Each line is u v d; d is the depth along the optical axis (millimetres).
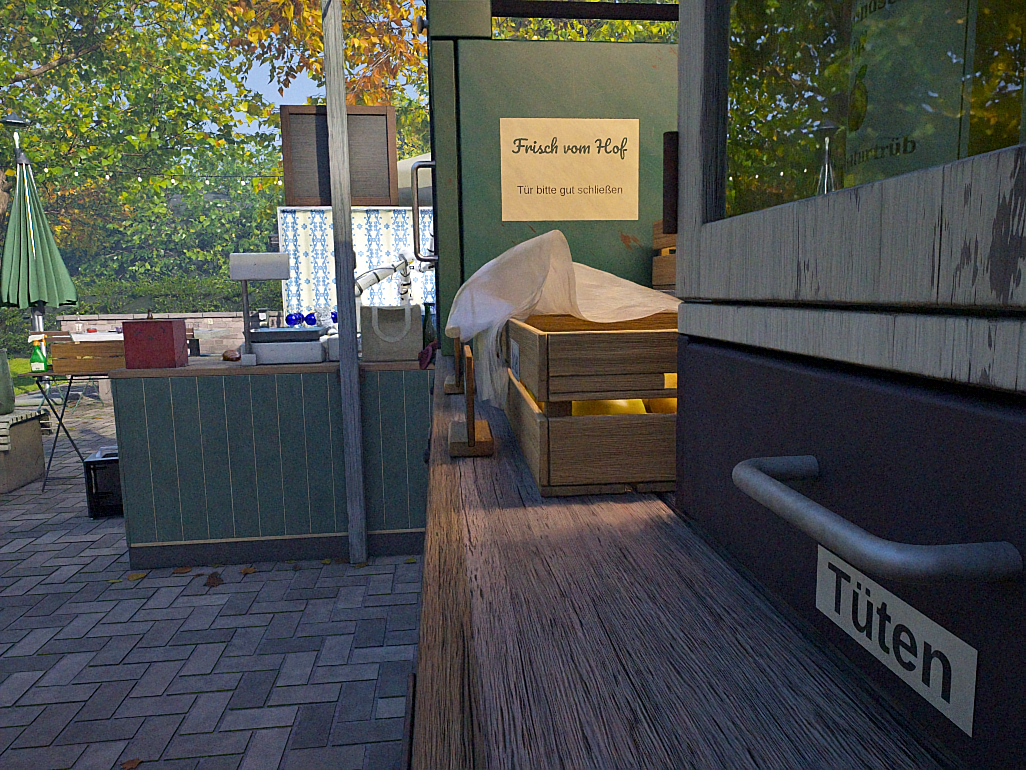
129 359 3013
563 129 1228
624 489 508
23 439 4510
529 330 535
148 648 2397
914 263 221
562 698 258
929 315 221
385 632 2486
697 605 331
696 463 419
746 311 348
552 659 285
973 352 201
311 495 3128
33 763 1818
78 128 17246
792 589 307
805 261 287
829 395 272
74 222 34897
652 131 1245
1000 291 188
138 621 2602
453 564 388
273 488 3106
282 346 3094
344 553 3182
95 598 2803
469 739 237
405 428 3136
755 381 336
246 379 3033
